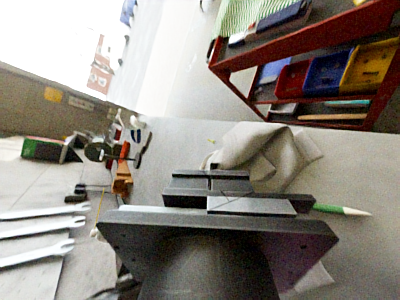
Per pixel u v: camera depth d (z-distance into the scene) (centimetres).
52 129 177.3
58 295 38.8
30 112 162.1
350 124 65.4
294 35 30.2
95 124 205.0
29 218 57.3
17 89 152.2
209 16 224.5
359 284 13.1
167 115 273.5
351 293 13.4
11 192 70.5
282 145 19.2
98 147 93.8
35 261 43.4
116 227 5.5
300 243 5.1
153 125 67.2
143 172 64.5
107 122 214.1
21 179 82.9
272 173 19.9
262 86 72.1
